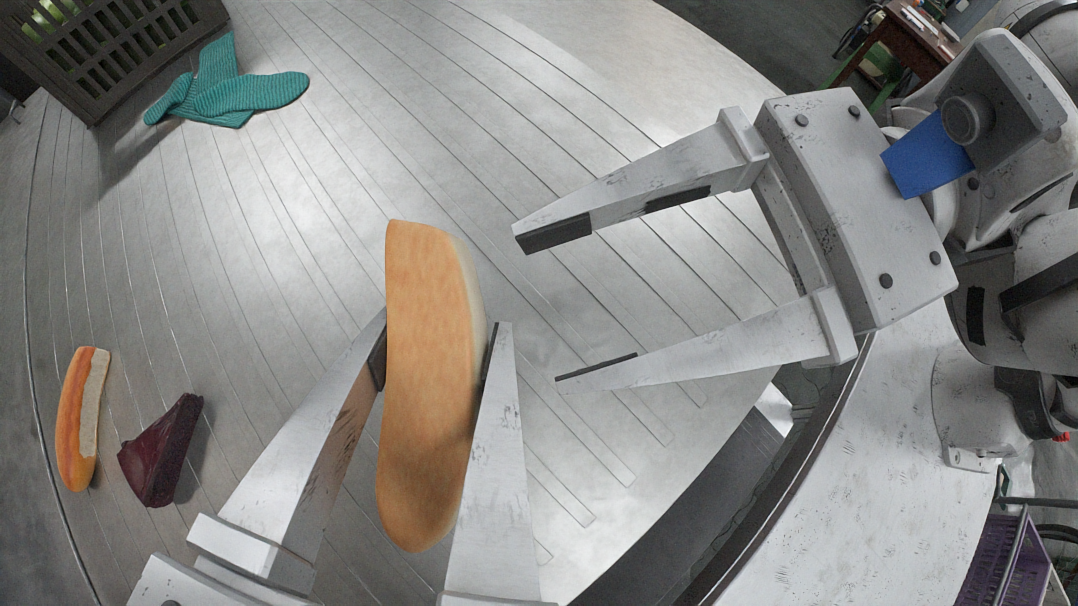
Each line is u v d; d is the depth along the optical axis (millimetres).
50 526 155
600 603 667
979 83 61
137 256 275
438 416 141
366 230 311
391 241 142
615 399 284
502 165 345
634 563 704
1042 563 490
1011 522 572
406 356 142
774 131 133
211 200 306
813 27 2113
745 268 333
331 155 334
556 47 416
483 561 80
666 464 271
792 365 1155
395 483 142
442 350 141
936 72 941
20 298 223
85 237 271
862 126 120
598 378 131
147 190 302
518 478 101
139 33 304
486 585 76
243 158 326
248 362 261
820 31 2112
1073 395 145
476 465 103
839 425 293
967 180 96
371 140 344
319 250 300
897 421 299
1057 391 161
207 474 223
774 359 121
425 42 404
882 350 325
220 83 340
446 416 141
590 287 311
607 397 284
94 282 256
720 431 283
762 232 350
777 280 335
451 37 410
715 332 127
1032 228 102
